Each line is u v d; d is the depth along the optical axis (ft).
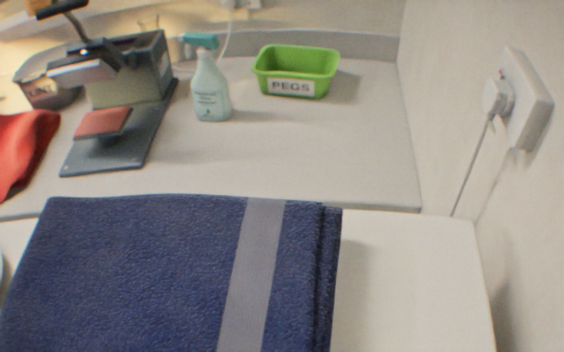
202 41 2.568
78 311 1.106
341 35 3.511
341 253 1.392
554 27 1.048
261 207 1.265
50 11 1.775
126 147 3.062
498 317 1.743
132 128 3.160
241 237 1.221
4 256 1.336
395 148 3.233
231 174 3.034
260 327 1.114
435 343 1.287
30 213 2.874
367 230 1.435
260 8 3.245
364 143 3.234
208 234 1.220
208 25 3.375
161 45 2.955
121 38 2.869
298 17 3.365
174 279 1.160
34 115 2.939
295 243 1.219
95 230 1.213
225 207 1.260
